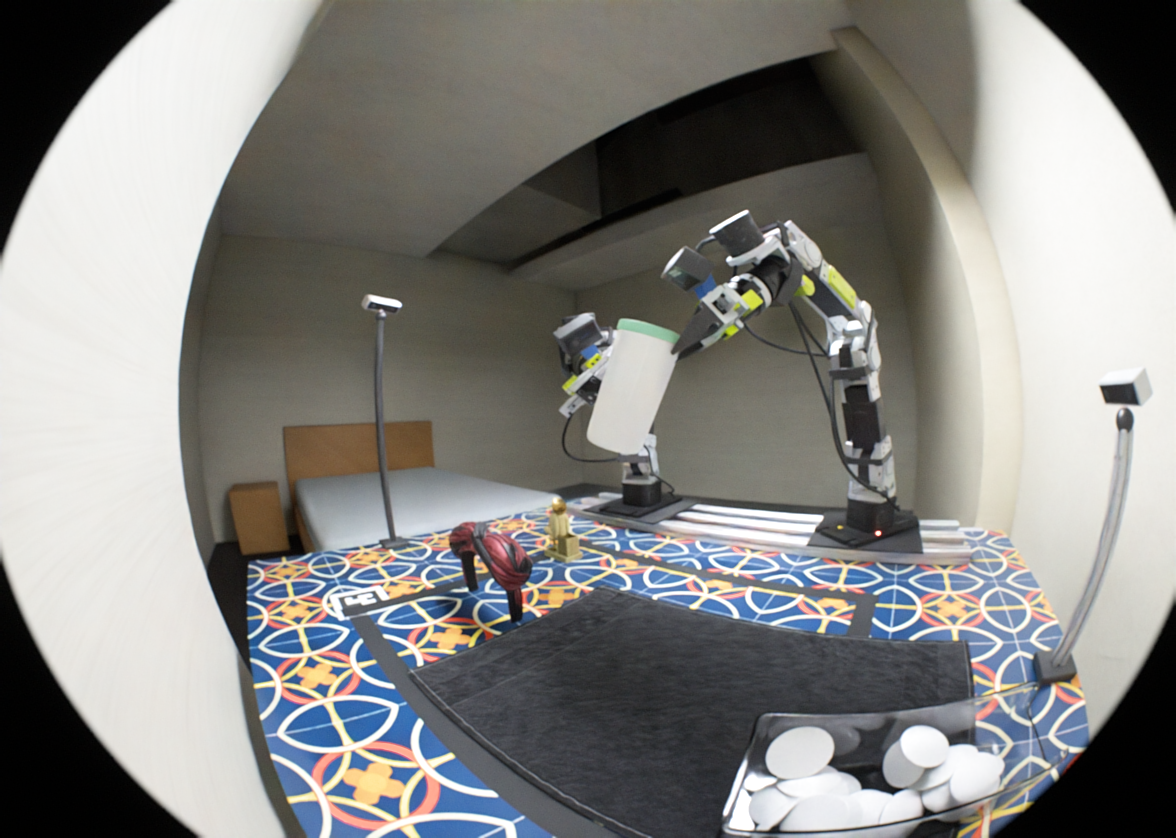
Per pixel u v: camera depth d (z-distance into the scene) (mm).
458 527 531
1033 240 374
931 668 210
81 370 71
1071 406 338
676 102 4546
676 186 4755
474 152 1931
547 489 4760
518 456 4455
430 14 731
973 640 218
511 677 328
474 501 2051
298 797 81
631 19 903
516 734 234
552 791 163
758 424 3598
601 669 346
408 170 1992
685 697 284
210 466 2000
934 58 316
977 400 785
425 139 1697
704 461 4017
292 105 1006
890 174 1376
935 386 1583
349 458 2962
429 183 2210
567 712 271
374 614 440
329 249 2797
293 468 2558
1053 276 334
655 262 4163
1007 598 253
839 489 3030
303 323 2680
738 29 889
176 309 269
